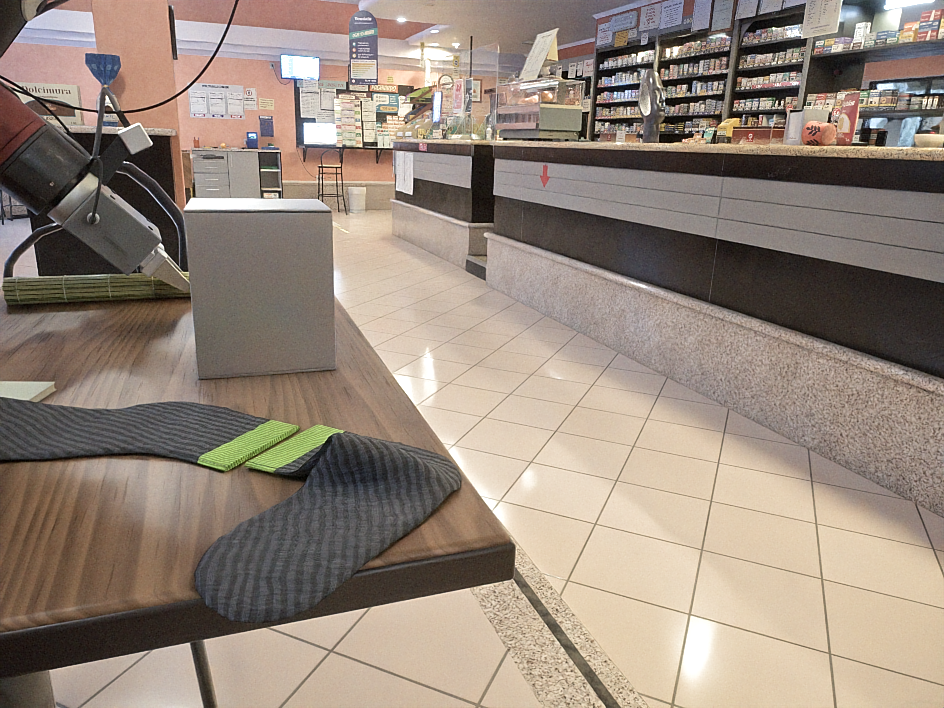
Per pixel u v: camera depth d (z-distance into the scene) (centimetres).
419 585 32.8
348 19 1009.2
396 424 47.1
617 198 363.6
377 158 1074.9
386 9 759.1
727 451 252.9
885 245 223.6
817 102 500.9
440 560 32.9
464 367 338.4
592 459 242.9
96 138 73.9
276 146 1021.7
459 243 607.2
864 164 227.2
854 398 236.6
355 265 604.7
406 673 123.7
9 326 67.5
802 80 508.3
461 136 599.4
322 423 46.8
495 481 224.8
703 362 307.6
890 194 220.6
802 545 193.6
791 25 548.3
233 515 35.1
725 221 290.5
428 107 802.8
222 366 54.7
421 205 711.9
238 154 960.9
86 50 902.8
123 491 37.1
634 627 158.3
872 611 166.5
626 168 356.3
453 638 132.9
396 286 522.6
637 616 162.0
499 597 145.3
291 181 1042.0
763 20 570.5
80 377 54.1
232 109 984.7
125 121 72.5
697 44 617.9
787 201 259.2
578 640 133.4
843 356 236.8
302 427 46.1
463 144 579.2
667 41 663.6
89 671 121.9
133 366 57.1
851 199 233.8
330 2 994.0
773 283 270.5
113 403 49.1
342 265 602.8
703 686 141.5
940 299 209.6
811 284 253.6
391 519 34.4
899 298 221.9
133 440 42.2
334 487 37.0
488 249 526.9
